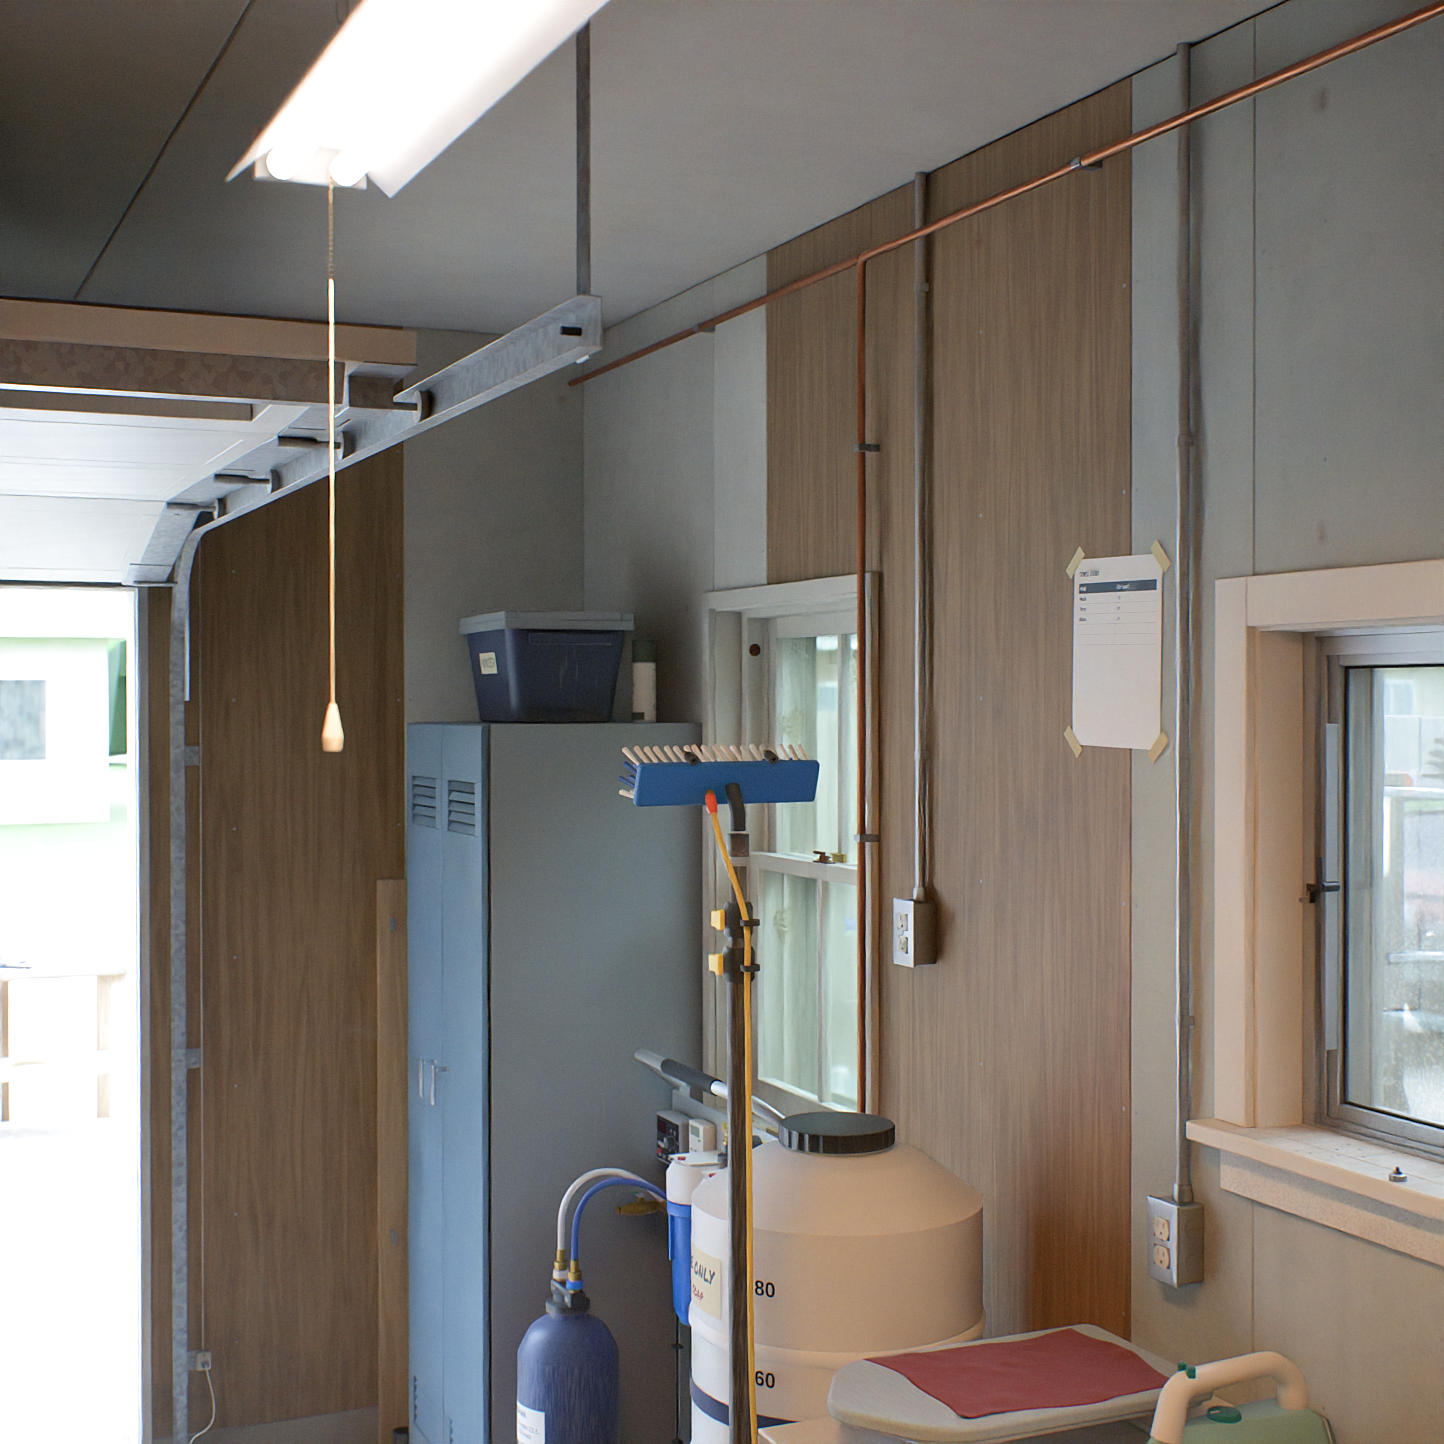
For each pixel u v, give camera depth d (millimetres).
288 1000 4650
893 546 3495
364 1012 4724
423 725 4440
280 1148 4645
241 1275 4611
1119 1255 2891
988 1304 3221
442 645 4794
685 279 4223
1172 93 2763
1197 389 2716
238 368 2422
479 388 2400
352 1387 4720
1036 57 2769
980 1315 2979
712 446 4213
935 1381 2506
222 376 2417
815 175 3389
